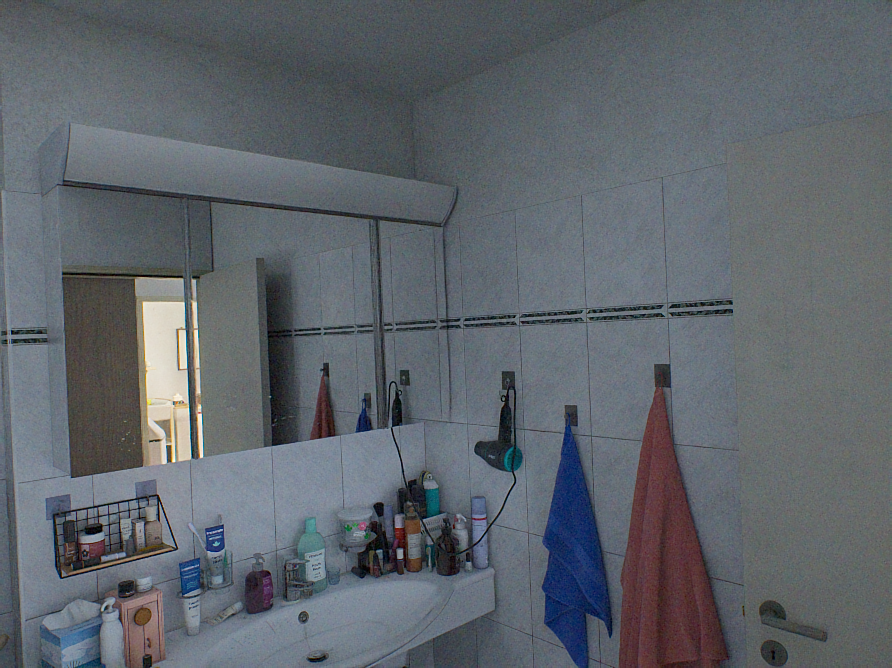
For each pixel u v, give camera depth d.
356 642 1.931
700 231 1.644
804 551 1.337
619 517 1.841
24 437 1.570
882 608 1.251
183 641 1.724
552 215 1.977
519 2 1.724
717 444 1.630
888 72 1.347
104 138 1.495
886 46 1.348
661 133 1.720
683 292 1.682
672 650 1.648
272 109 2.054
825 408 1.305
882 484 1.246
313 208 1.947
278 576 2.016
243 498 1.946
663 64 1.709
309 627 1.933
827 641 1.314
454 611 2.047
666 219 1.709
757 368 1.386
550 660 2.037
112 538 1.698
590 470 1.907
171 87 1.841
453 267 2.296
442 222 2.294
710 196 1.622
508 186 2.110
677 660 1.640
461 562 2.180
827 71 1.430
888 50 1.346
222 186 1.728
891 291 1.228
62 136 1.448
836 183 1.281
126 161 1.546
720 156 1.609
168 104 1.834
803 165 1.318
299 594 1.965
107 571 1.687
